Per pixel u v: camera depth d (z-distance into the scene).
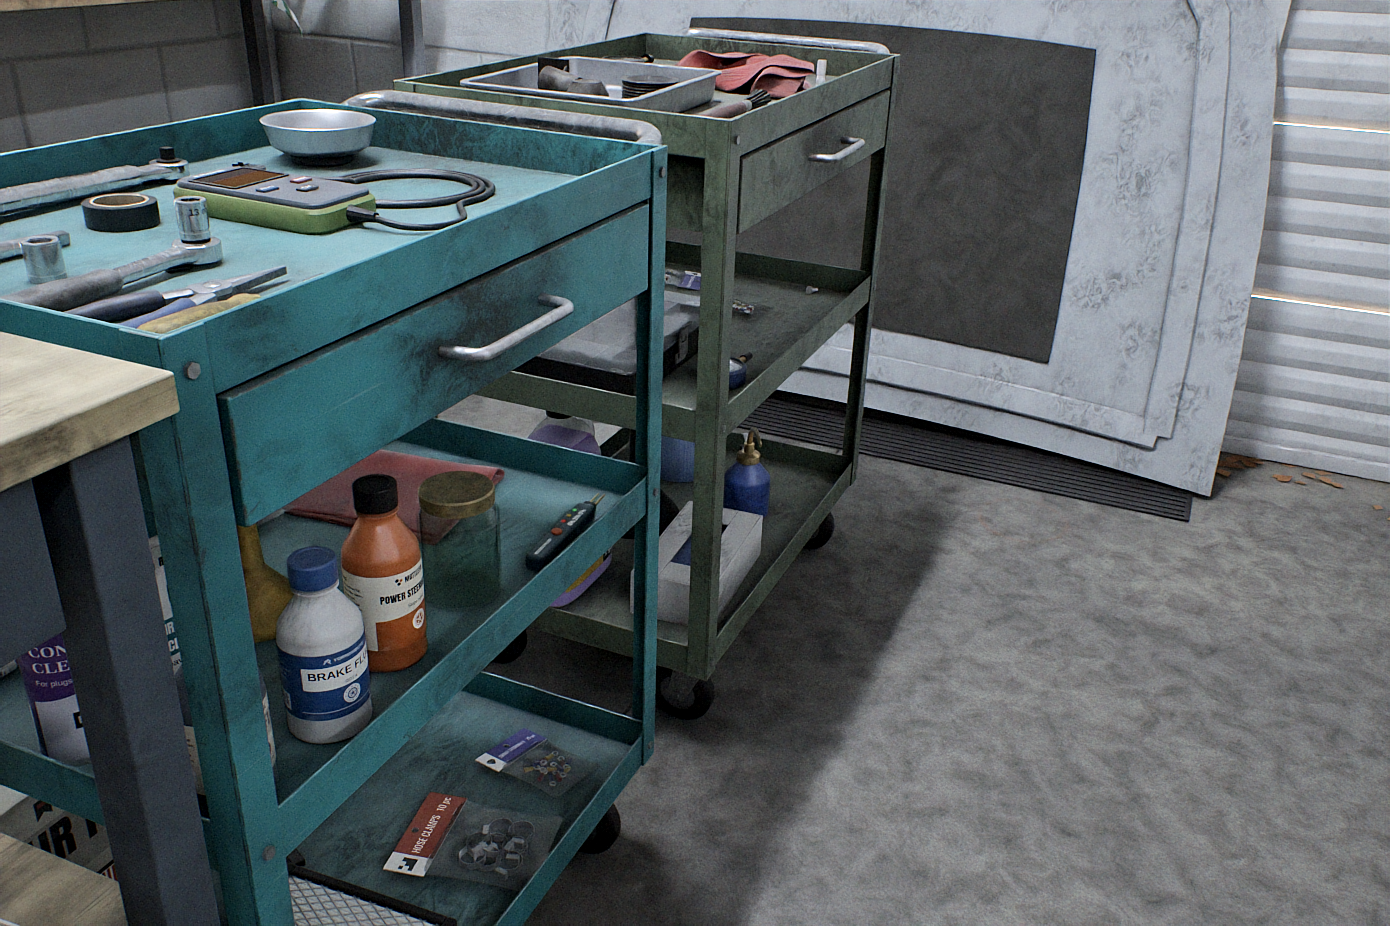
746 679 1.809
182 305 0.758
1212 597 2.074
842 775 1.621
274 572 1.066
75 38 2.766
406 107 1.314
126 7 2.871
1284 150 2.368
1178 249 2.368
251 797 0.771
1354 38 2.260
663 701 1.707
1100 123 2.420
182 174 1.096
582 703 1.470
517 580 1.149
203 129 1.174
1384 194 2.330
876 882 1.450
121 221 0.943
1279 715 1.781
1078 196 2.461
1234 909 1.436
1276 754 1.699
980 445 2.599
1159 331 2.412
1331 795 1.627
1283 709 1.794
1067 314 2.496
